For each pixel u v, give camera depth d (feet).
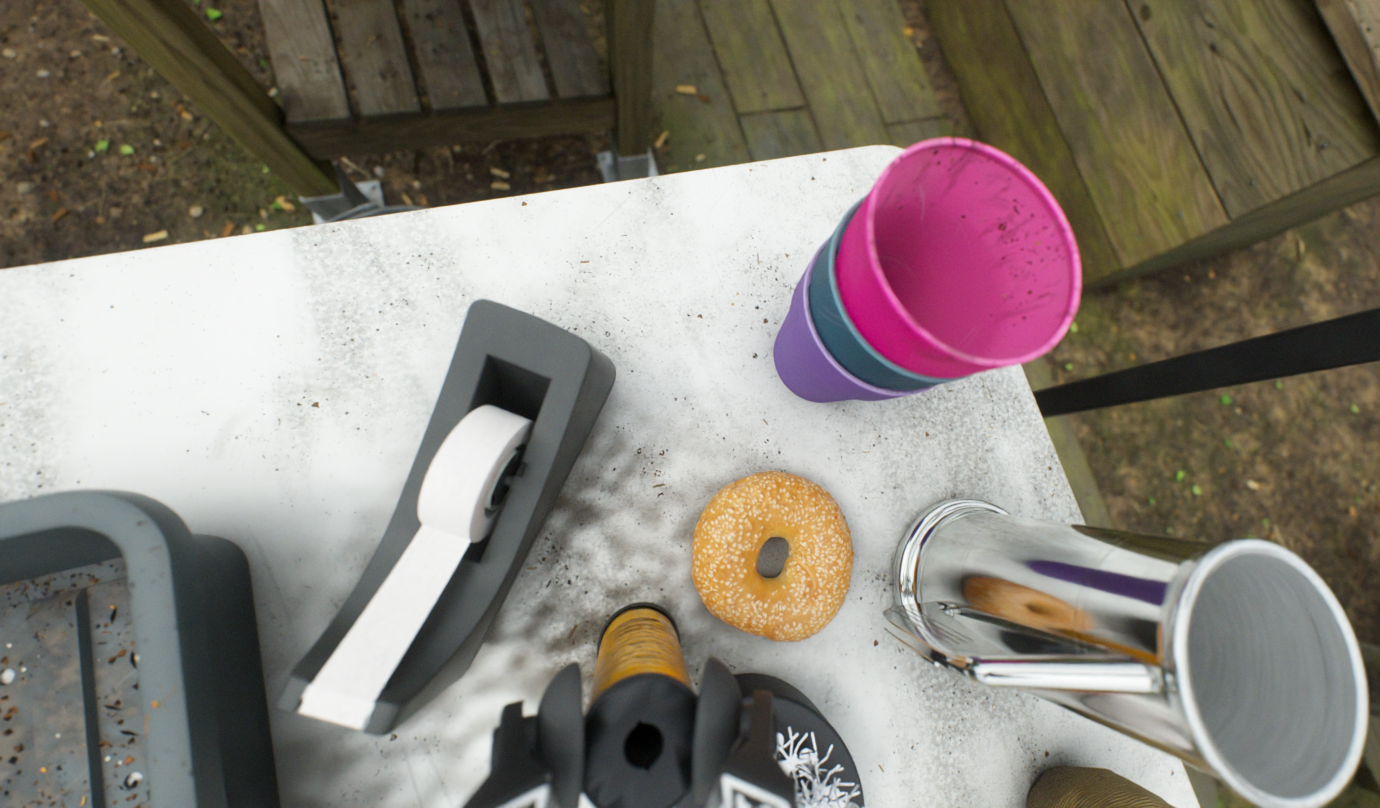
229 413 0.631
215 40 1.938
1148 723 0.445
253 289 0.665
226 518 0.609
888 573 0.796
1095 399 1.593
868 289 0.443
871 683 0.755
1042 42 3.605
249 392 0.641
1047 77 3.641
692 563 0.687
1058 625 0.521
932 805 0.740
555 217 0.783
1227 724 0.508
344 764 0.589
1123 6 3.085
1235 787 0.394
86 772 0.527
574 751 0.386
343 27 2.361
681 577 0.721
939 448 0.864
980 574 0.643
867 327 0.478
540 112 2.632
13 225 2.609
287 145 2.314
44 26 2.828
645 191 0.829
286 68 2.262
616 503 0.720
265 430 0.637
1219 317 4.596
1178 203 3.100
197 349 0.637
